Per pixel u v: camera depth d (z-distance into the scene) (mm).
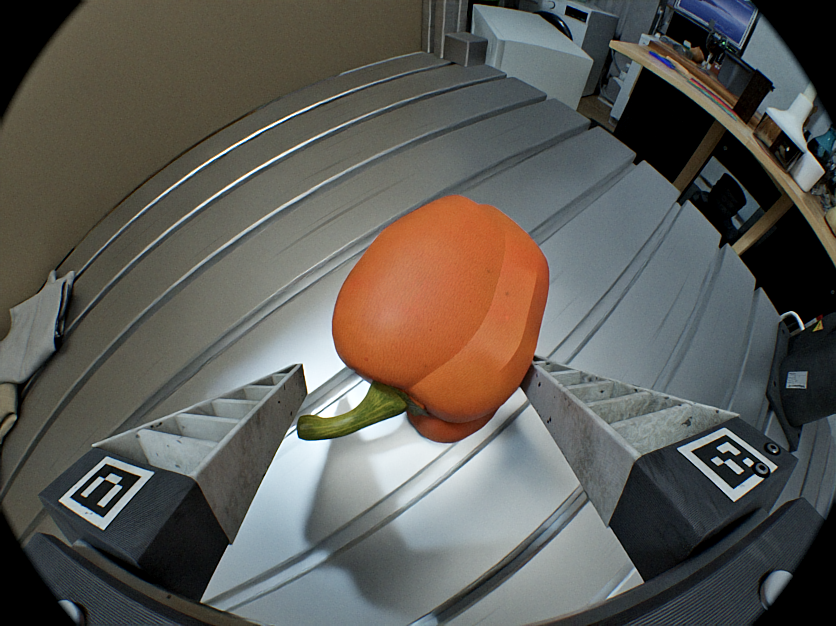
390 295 82
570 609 95
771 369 141
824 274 382
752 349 150
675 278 174
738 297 169
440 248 87
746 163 526
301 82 266
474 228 92
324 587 103
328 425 101
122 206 208
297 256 175
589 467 61
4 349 113
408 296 81
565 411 76
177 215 195
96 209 192
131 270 174
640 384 144
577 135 238
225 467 54
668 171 824
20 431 107
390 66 292
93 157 156
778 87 554
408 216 99
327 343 154
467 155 214
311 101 256
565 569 106
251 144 228
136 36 109
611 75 1765
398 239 89
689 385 142
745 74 371
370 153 214
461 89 264
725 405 139
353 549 113
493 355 84
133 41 110
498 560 110
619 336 156
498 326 86
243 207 194
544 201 196
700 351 151
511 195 197
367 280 85
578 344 167
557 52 730
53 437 114
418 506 122
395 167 207
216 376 145
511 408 152
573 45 784
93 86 111
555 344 154
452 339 83
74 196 161
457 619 97
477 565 110
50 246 162
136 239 187
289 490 123
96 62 97
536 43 734
